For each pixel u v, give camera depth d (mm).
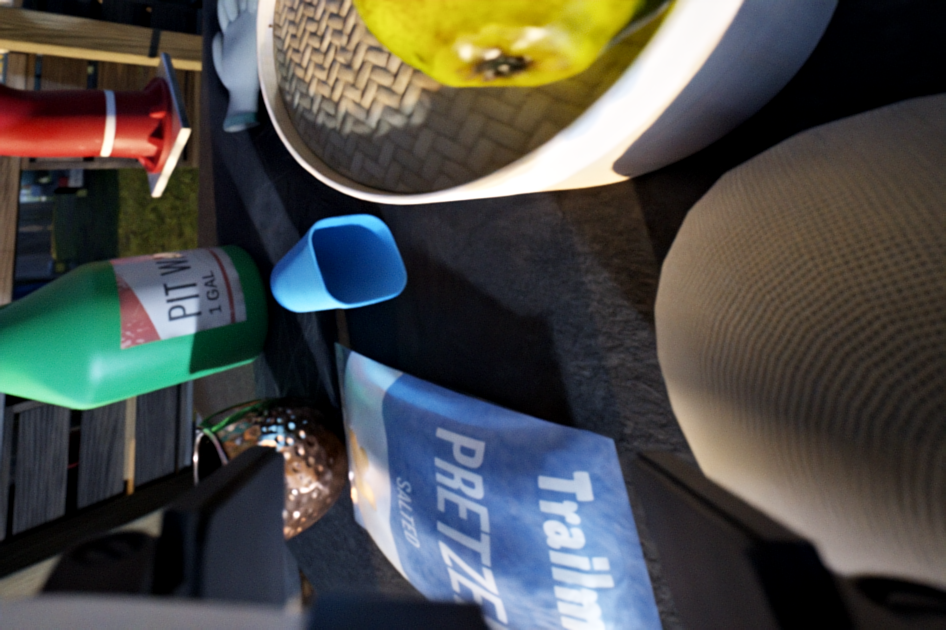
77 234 6688
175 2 1193
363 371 282
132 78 1046
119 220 3752
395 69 159
